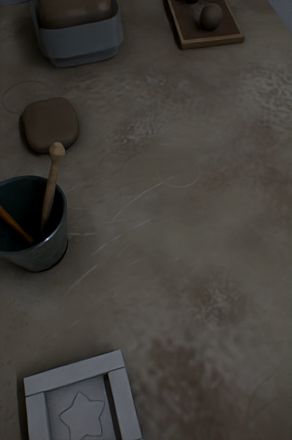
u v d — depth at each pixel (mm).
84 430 368
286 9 1038
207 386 397
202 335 426
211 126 608
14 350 426
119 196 539
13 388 404
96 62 714
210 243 491
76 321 441
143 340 426
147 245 493
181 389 397
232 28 734
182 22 752
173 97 651
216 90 656
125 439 353
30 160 583
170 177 554
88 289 463
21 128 623
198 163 567
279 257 476
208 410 385
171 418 382
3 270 481
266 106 629
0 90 679
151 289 459
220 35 722
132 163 572
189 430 376
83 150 590
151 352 419
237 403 388
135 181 552
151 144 592
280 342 419
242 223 506
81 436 365
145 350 420
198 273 469
